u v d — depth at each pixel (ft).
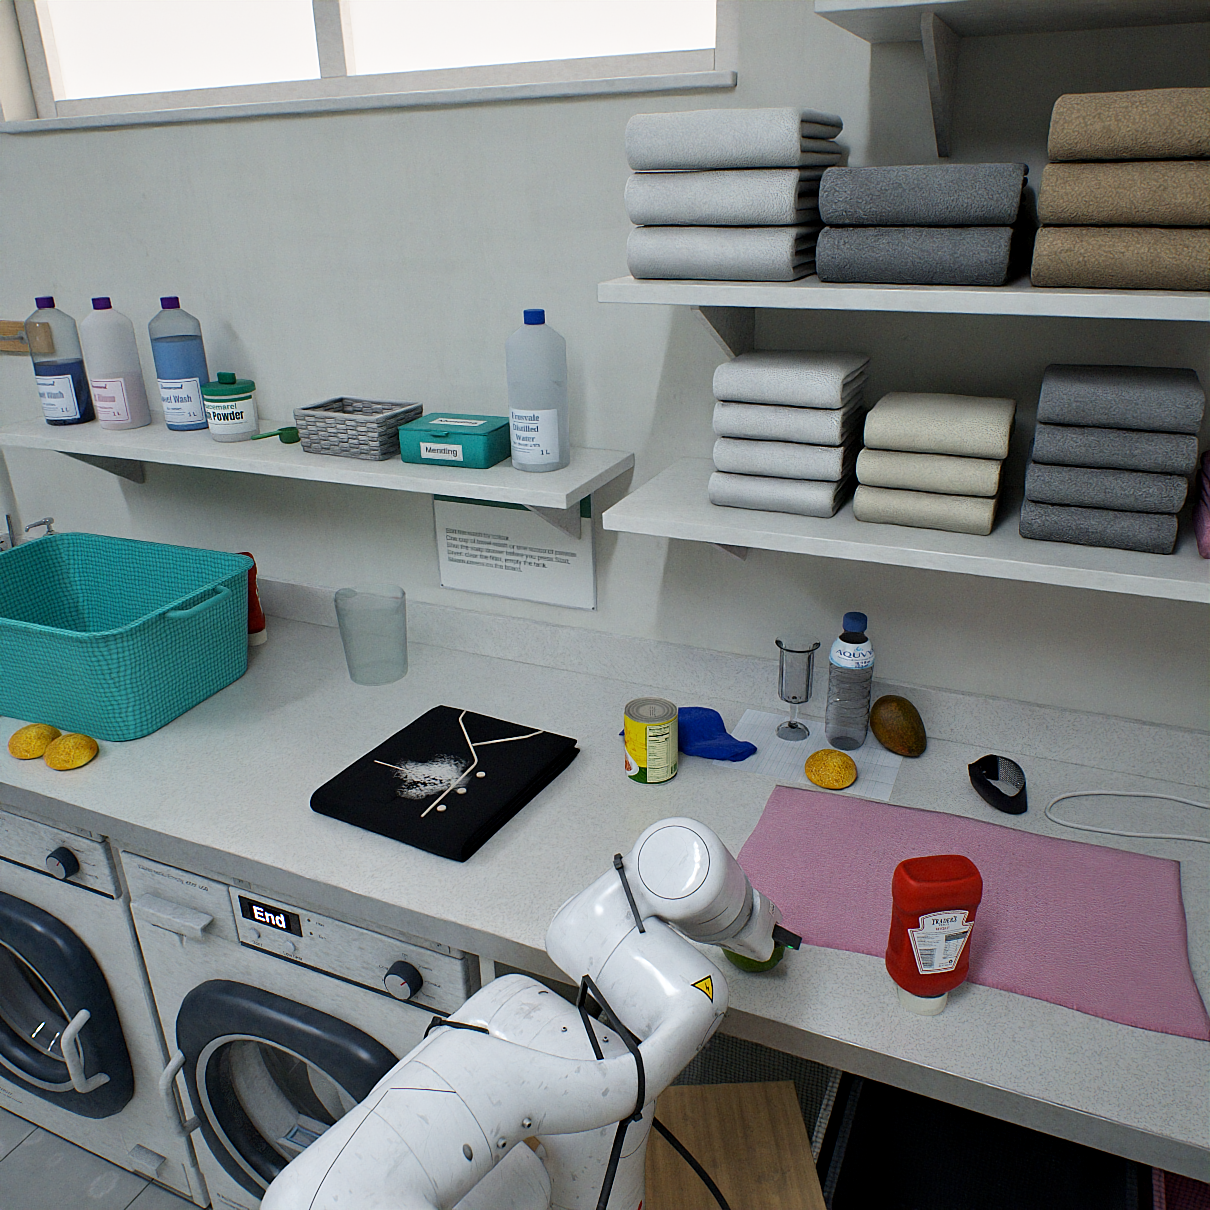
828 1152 5.351
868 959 3.600
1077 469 3.640
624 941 2.377
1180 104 3.005
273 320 5.781
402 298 5.377
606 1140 2.392
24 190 6.201
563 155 4.734
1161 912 3.759
